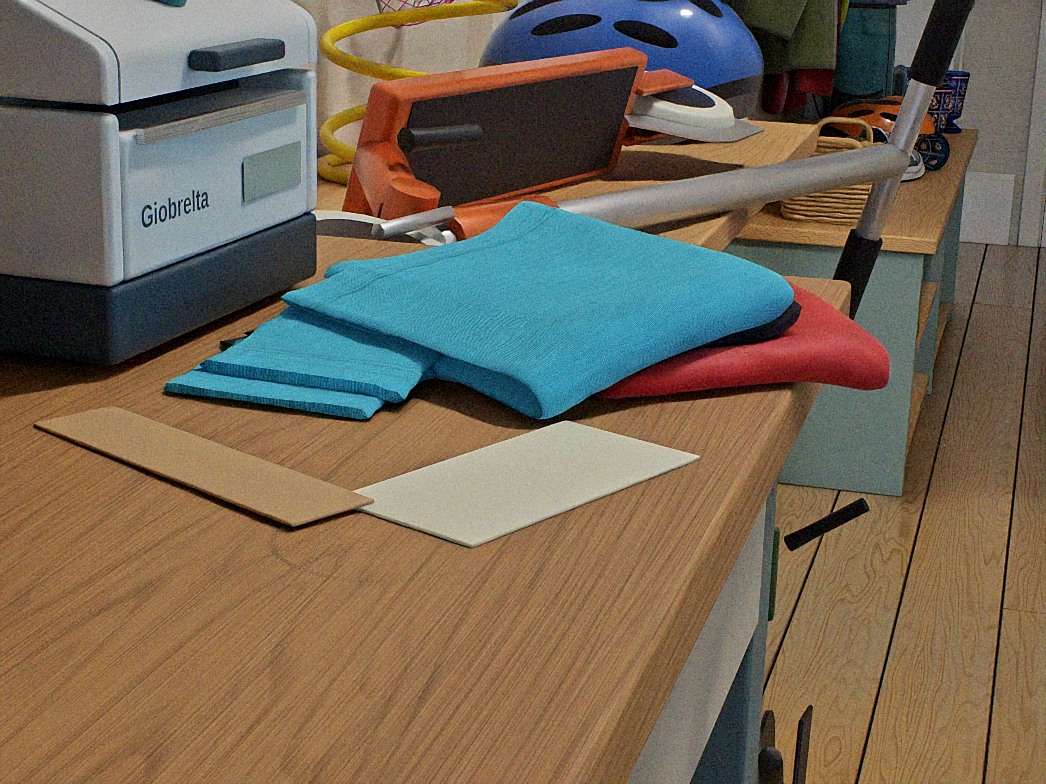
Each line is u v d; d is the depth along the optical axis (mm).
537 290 622
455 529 479
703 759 790
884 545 2988
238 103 669
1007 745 2325
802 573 2862
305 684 391
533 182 1383
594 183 1456
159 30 615
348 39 1581
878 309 3140
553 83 1343
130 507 491
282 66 688
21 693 383
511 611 431
